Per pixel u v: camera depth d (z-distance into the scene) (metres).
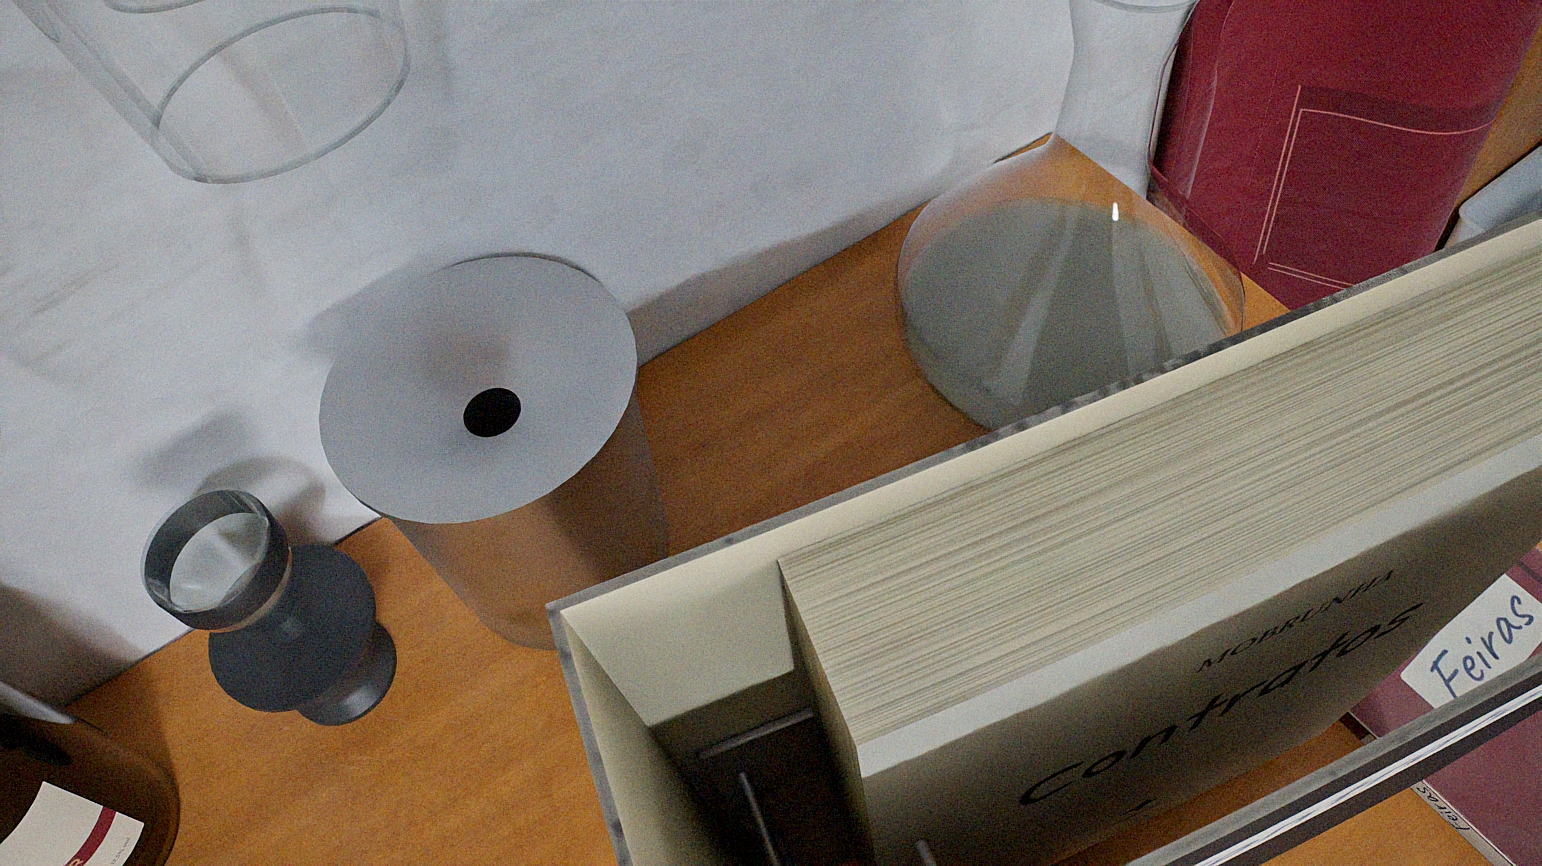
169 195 0.366
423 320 0.437
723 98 0.504
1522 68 1.134
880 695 0.166
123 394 0.410
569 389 0.417
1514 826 0.403
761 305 0.624
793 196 0.587
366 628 0.453
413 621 0.519
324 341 0.458
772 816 0.313
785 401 0.581
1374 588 0.222
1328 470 0.178
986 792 0.231
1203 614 0.178
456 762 0.473
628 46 0.449
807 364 0.595
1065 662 0.167
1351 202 0.831
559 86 0.442
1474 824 0.405
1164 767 0.310
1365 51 0.735
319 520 0.533
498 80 0.422
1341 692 0.341
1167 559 0.172
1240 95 0.790
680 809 0.223
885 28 0.536
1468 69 0.707
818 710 0.247
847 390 0.582
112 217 0.358
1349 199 0.831
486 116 0.430
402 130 0.410
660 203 0.528
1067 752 0.229
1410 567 0.220
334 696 0.478
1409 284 0.191
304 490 0.512
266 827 0.460
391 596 0.528
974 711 0.170
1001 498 0.183
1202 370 0.186
